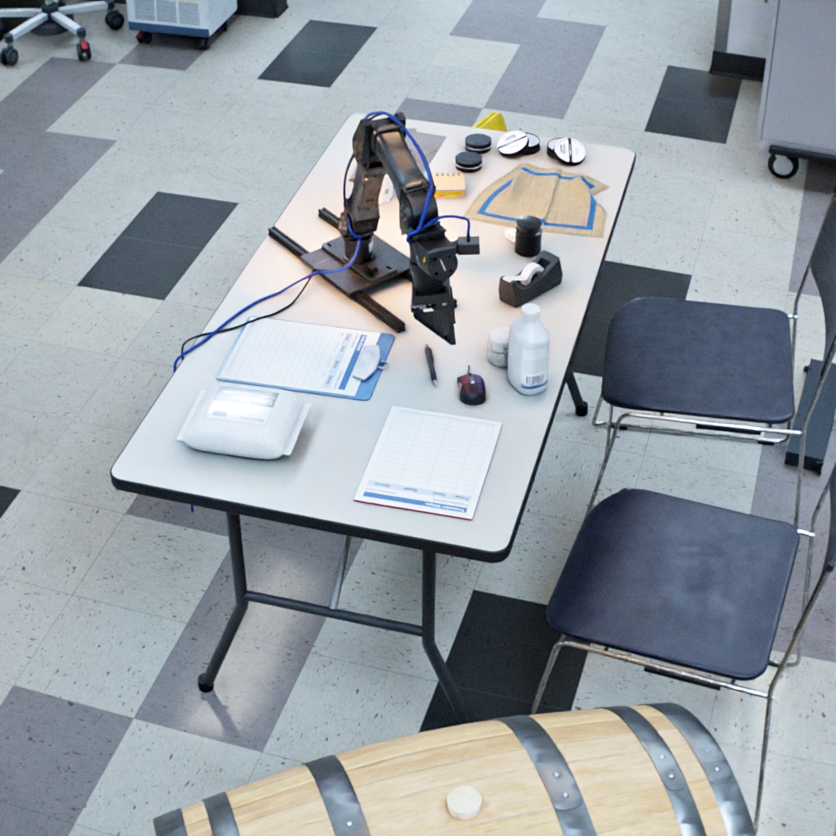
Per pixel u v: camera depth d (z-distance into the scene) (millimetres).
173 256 4682
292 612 3457
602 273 4585
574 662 3325
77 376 4187
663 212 4877
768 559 2942
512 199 3474
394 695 3254
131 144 5286
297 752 3128
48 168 5159
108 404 4084
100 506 3752
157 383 4158
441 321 2789
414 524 2603
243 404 2760
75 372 4203
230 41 5986
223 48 5932
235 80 5690
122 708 3224
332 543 3641
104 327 4377
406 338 3043
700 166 5128
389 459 2736
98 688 3269
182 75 5737
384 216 3426
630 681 3277
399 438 2784
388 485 2679
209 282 4561
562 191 3512
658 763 2317
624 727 2407
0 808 3001
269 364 2969
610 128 5351
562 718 2453
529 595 3494
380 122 2828
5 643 3375
